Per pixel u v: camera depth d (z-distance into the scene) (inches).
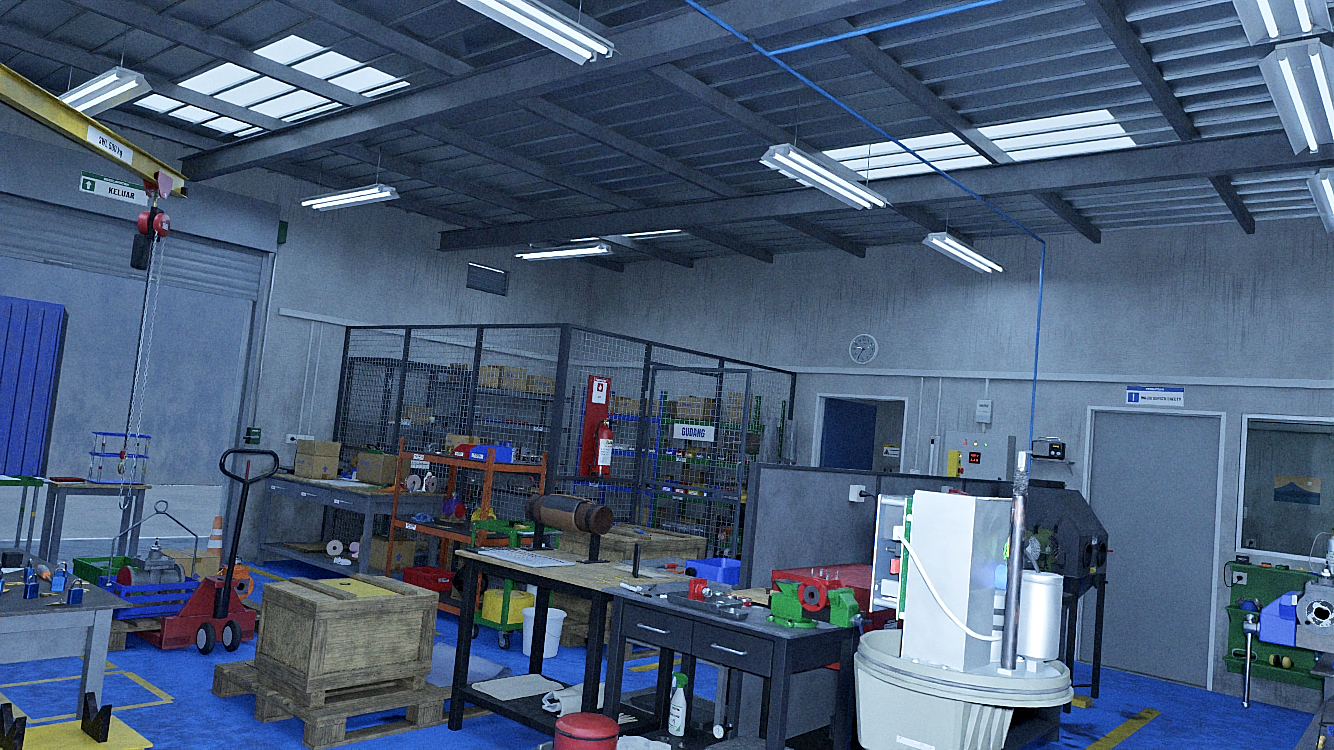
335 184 329.52
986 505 30.99
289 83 226.52
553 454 274.98
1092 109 205.48
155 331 568.02
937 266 341.13
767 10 156.08
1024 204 282.96
